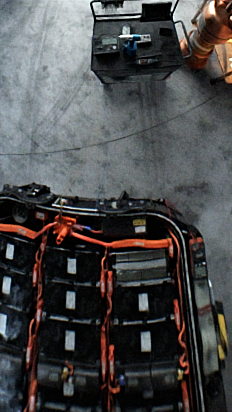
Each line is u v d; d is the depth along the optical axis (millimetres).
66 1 2736
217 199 739
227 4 1130
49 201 448
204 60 1677
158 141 1295
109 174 1059
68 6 2655
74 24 2399
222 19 1055
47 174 1003
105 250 291
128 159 1175
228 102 1486
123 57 1188
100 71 1149
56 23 2413
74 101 1626
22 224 358
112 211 418
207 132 1288
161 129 1386
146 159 1165
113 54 1187
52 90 1703
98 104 1610
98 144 1292
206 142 1210
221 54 1593
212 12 1126
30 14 2545
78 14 2533
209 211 669
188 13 2491
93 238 352
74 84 1772
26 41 2177
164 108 1550
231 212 609
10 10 2615
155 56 1183
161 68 1150
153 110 1544
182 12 2509
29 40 2191
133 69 1129
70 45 2151
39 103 1574
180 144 1243
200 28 1293
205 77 1758
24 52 2048
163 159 1149
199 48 1456
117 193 911
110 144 1294
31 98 1606
